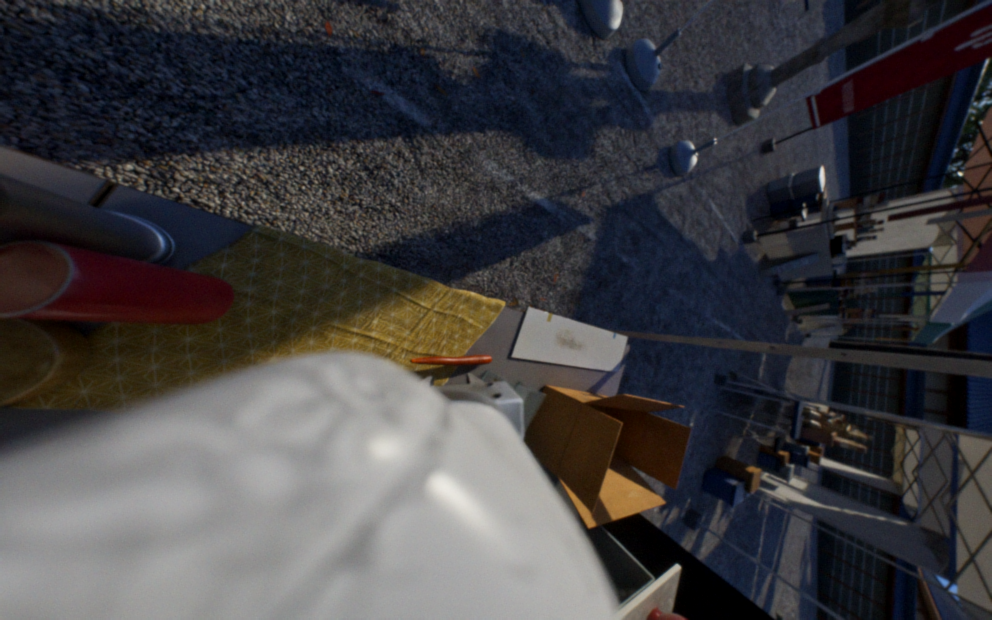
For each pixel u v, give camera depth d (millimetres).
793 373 6592
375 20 883
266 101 731
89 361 233
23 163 210
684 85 2219
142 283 189
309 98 784
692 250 2509
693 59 2288
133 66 597
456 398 106
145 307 195
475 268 1142
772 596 6529
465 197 1100
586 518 366
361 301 355
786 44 4200
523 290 1307
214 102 672
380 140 904
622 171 1749
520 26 1220
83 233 185
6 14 516
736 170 3146
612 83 1639
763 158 3843
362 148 873
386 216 923
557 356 583
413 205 974
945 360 386
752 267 3810
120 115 593
